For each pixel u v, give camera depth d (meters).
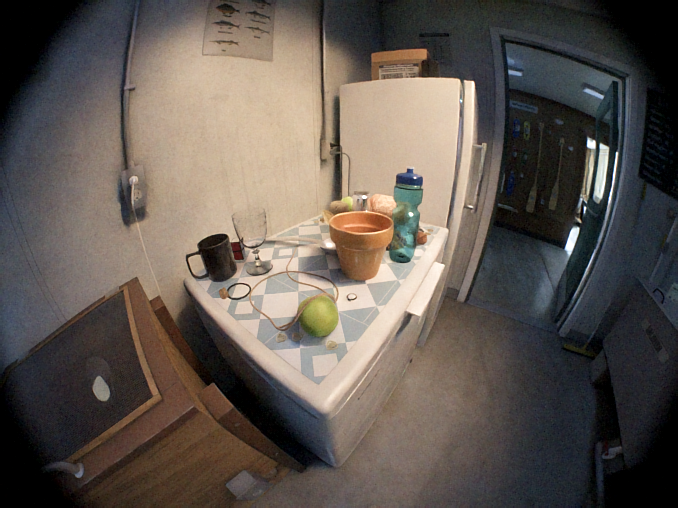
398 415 0.900
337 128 1.043
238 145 0.653
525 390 0.853
